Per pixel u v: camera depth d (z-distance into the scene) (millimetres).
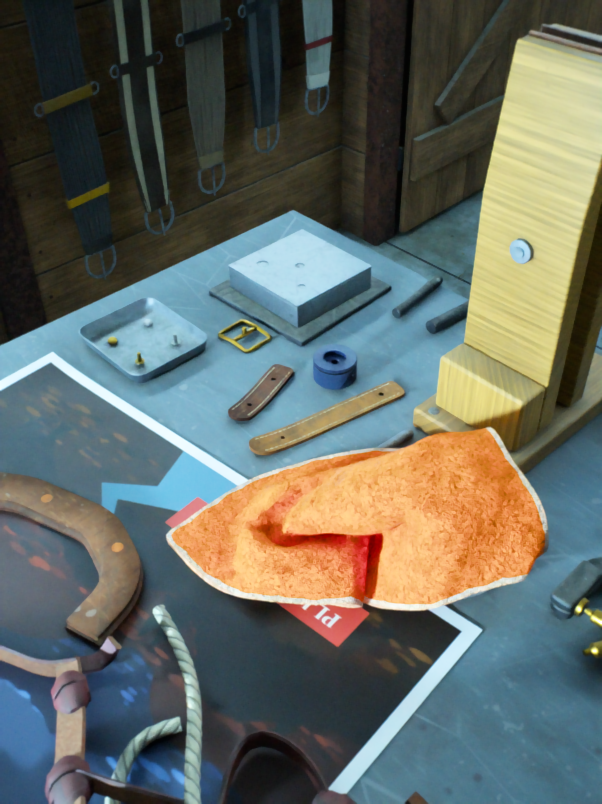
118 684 556
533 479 687
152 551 637
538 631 582
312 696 547
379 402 754
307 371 793
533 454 682
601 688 550
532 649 572
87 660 559
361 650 572
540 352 652
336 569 591
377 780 508
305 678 557
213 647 575
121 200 2224
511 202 609
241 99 2340
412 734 529
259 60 2226
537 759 516
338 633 582
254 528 618
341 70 2545
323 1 2290
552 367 652
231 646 575
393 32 2382
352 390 772
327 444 720
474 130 2783
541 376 662
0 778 512
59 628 588
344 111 2616
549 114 566
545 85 562
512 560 553
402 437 714
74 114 1951
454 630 582
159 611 586
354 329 840
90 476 695
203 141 2231
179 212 2373
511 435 673
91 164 2040
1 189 1971
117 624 584
